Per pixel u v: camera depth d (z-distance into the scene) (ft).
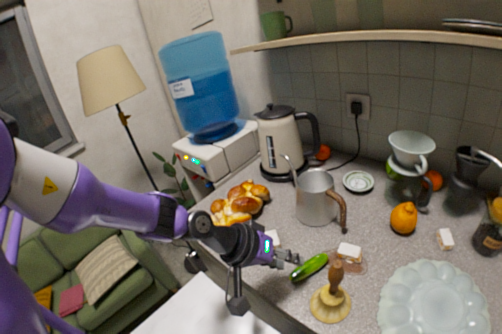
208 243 0.923
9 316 0.169
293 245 1.620
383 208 1.676
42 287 2.998
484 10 0.832
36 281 2.903
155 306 4.111
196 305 1.213
